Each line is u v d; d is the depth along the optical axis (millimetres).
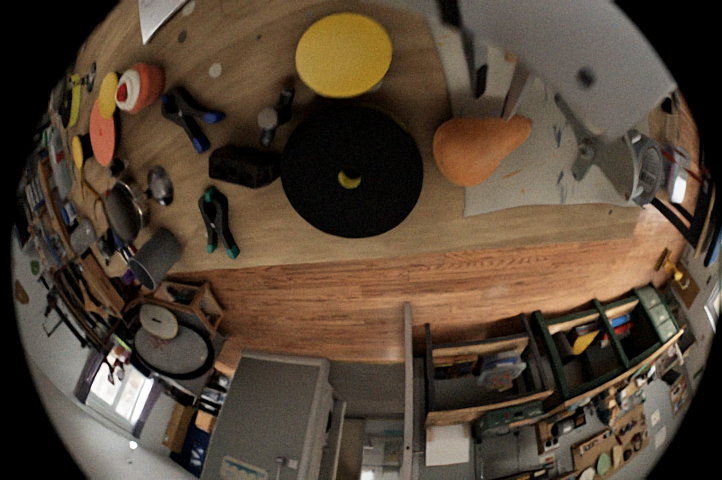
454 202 264
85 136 159
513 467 1078
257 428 1732
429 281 1511
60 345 876
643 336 1072
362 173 223
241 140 233
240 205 291
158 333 1502
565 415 959
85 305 838
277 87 193
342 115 188
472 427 1414
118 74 103
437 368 1619
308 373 2230
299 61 140
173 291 1772
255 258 351
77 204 298
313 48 133
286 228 310
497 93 175
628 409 832
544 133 189
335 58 139
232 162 204
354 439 3832
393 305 1691
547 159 207
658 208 504
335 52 136
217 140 231
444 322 1779
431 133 217
